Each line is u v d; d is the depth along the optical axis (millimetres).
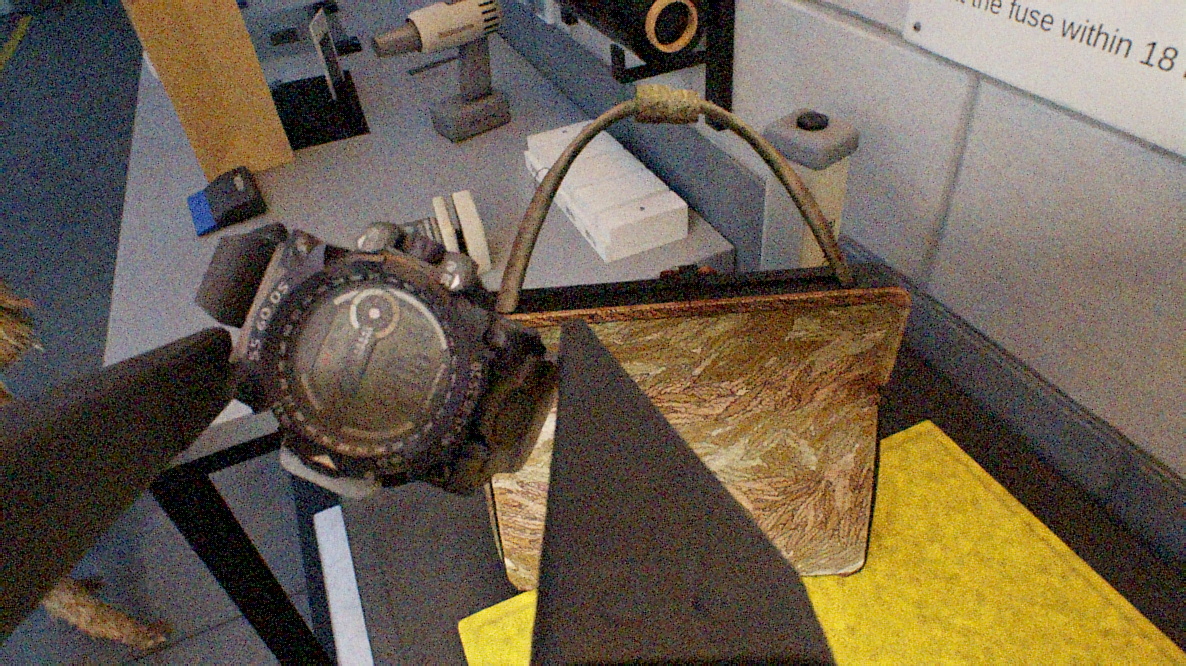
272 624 1006
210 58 1097
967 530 508
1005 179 534
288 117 1373
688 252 936
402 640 484
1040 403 571
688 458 94
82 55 4707
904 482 542
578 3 843
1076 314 516
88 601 1420
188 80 1089
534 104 1330
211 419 155
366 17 1816
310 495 1547
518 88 1393
